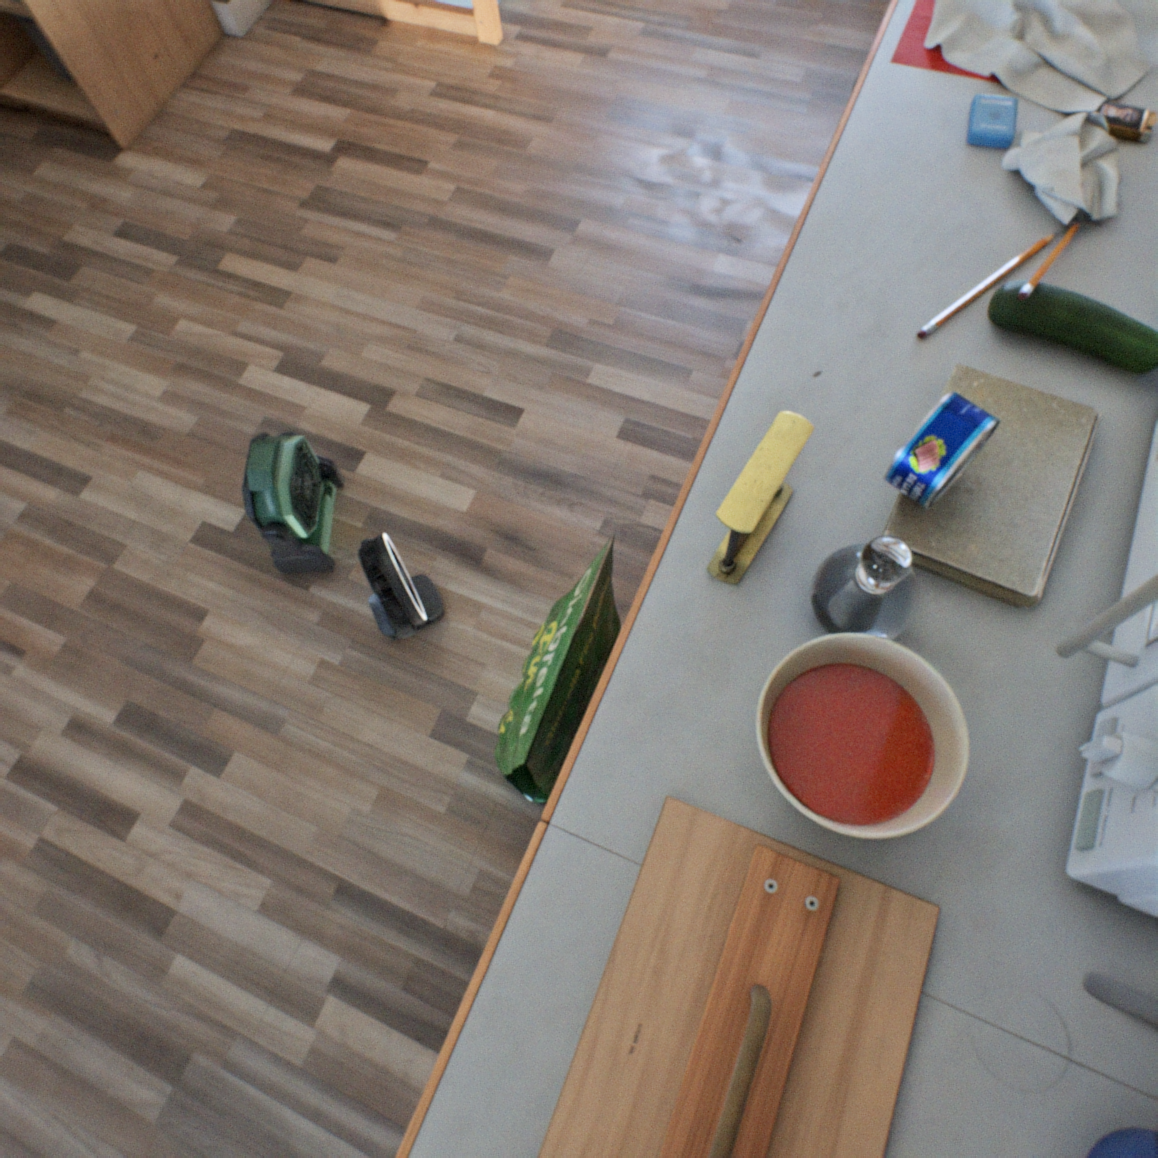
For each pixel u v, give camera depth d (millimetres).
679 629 695
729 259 2121
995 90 915
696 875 605
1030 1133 536
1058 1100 542
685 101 2370
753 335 810
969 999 569
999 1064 553
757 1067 539
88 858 1649
